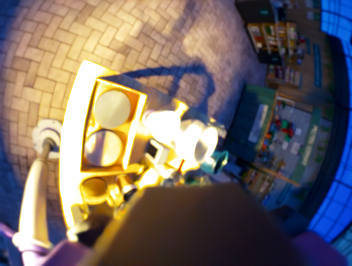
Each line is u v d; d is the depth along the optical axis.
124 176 0.392
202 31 1.478
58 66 0.635
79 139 0.280
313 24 2.293
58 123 0.748
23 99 0.481
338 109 2.222
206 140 0.538
